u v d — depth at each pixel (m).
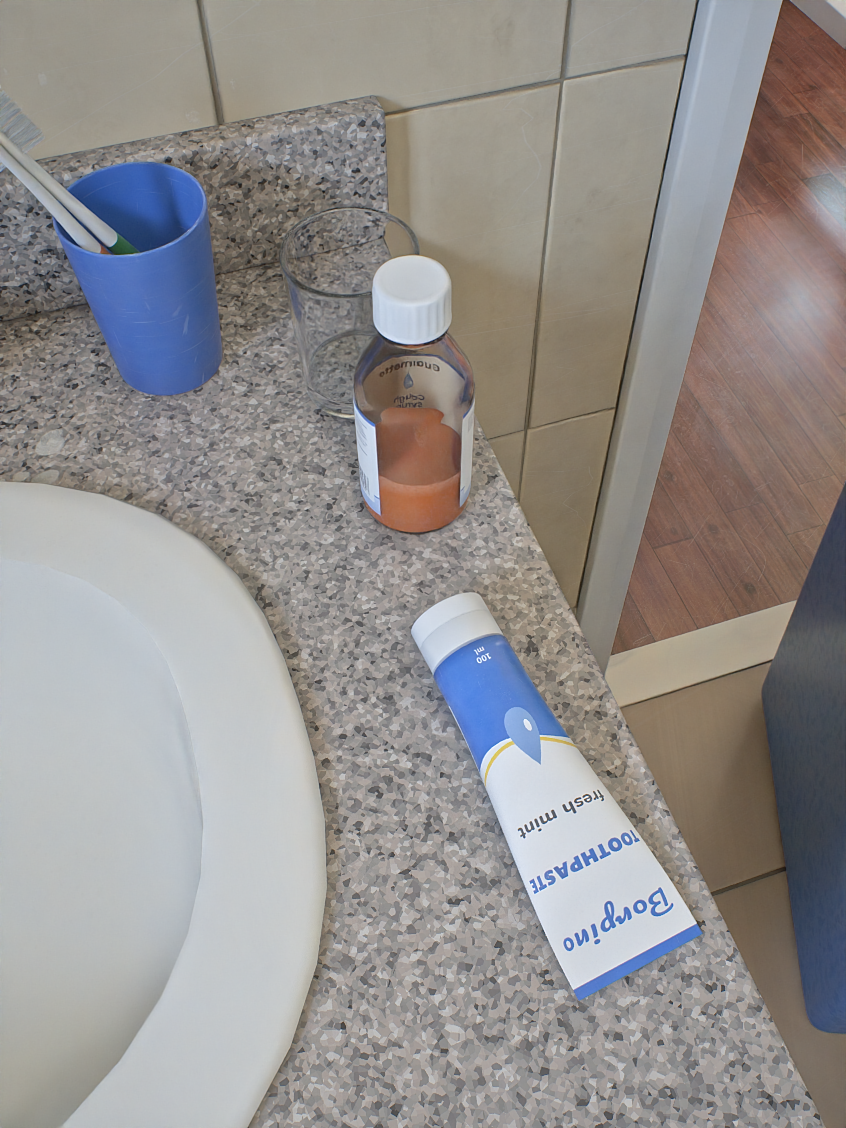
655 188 0.726
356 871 0.435
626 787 0.456
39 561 0.514
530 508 0.976
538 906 0.419
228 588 0.503
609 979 0.408
